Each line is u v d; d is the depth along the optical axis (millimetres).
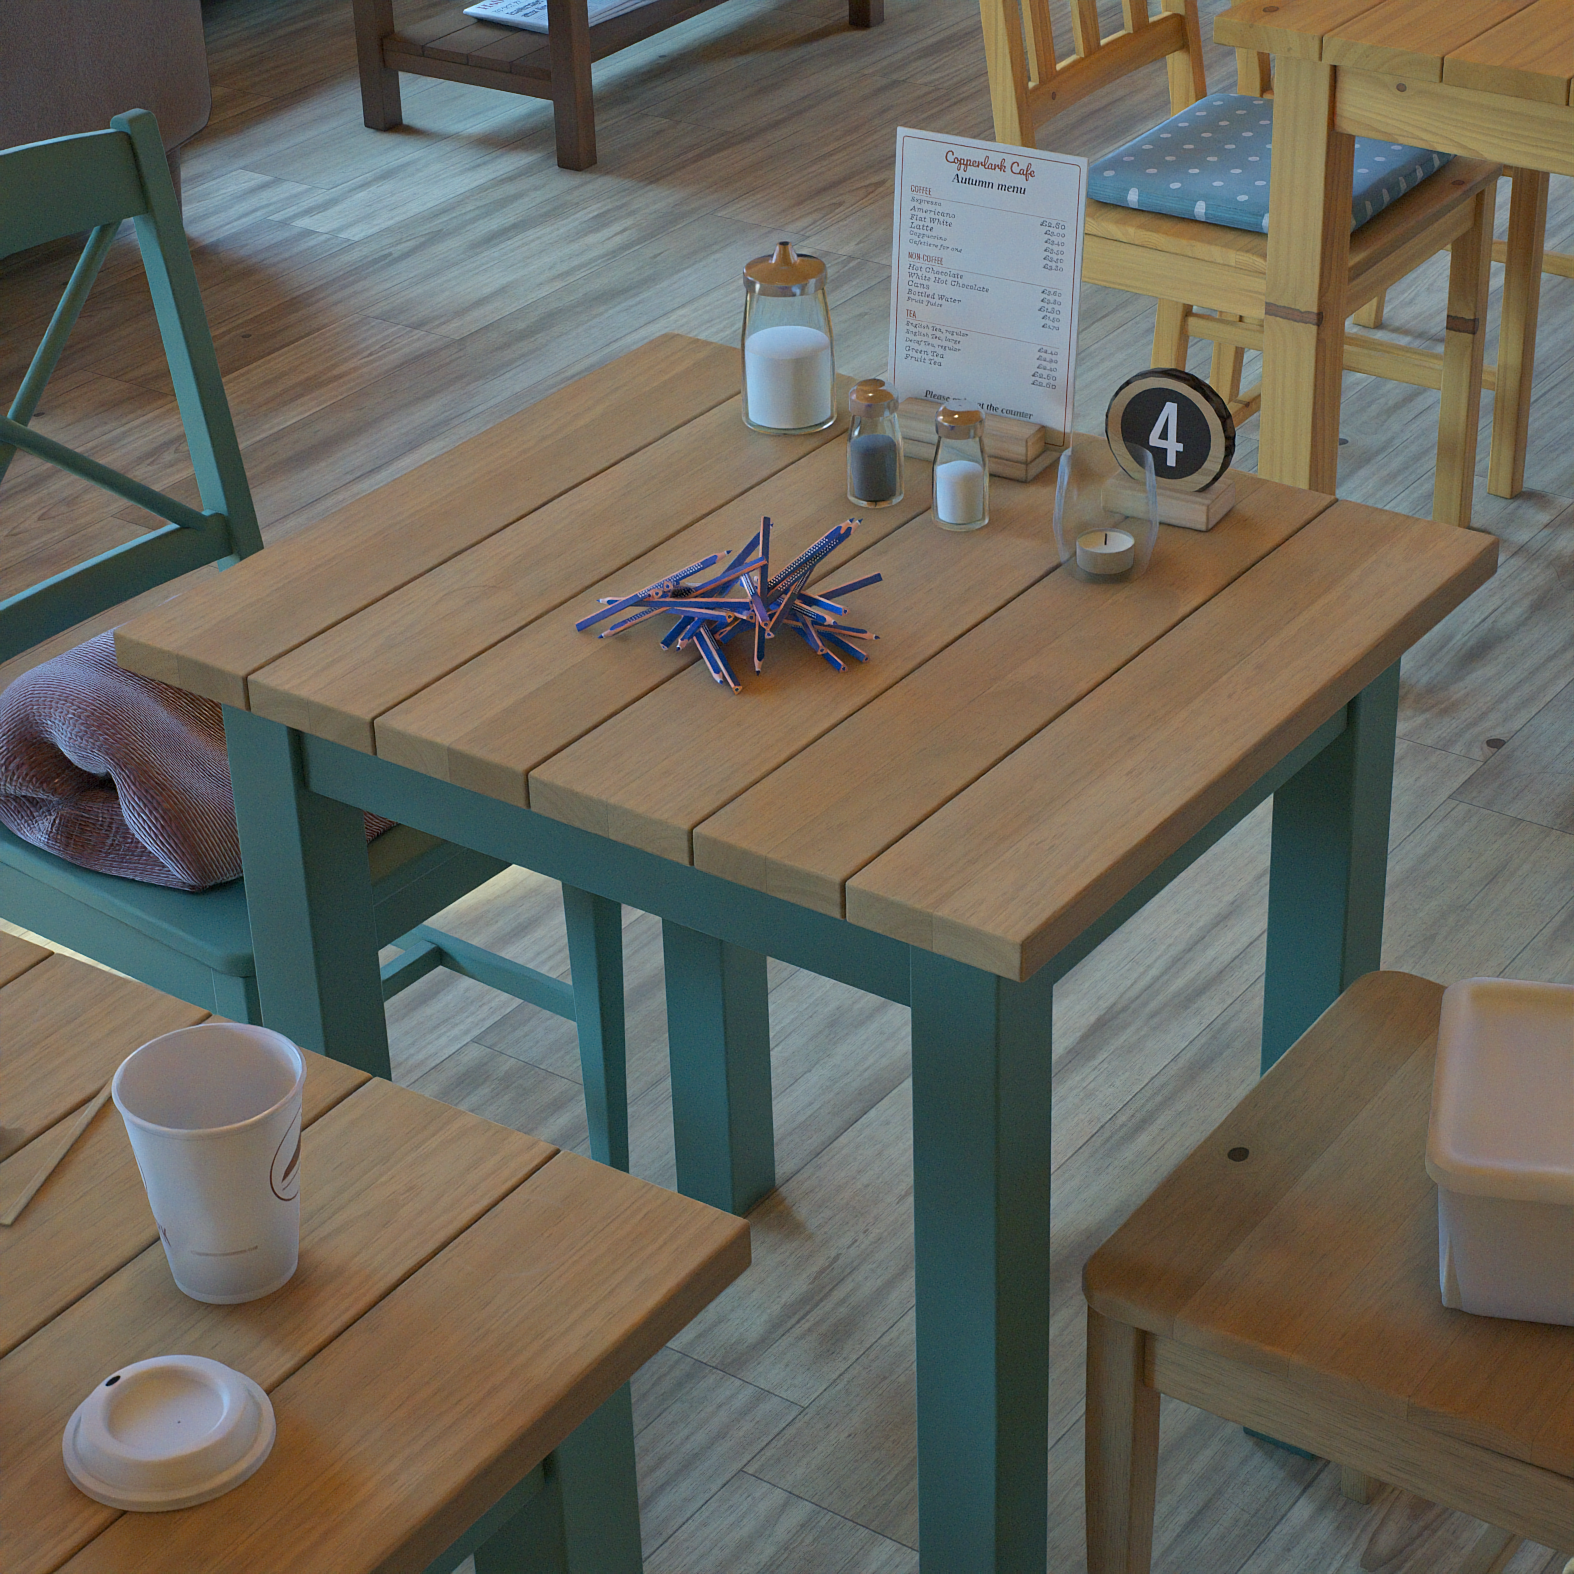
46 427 4371
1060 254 2305
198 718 2586
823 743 2042
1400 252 3631
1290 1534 2516
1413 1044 2265
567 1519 1652
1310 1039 2274
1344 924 2342
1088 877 1899
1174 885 3314
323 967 2309
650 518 2325
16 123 4456
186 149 5297
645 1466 2603
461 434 4311
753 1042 2810
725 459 2406
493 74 5177
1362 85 3263
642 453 2419
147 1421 1498
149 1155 1545
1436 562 2229
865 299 4667
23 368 4545
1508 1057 2055
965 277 2351
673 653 2149
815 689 2102
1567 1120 1997
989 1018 1946
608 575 2252
